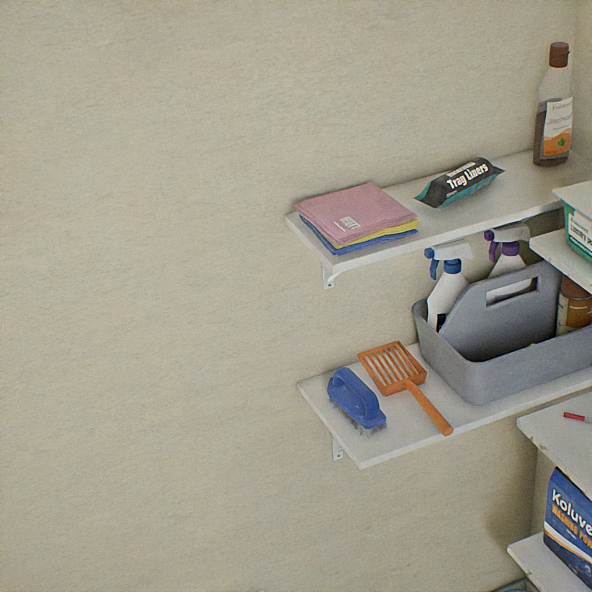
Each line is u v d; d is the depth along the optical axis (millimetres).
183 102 1658
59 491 1937
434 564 2539
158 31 1583
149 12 1563
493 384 1936
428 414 1924
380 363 2048
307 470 2190
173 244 1780
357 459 1856
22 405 1810
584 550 1979
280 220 1849
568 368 2011
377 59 1771
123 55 1579
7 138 1566
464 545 2553
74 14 1517
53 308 1742
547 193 1857
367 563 2427
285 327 1974
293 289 1938
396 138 1868
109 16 1540
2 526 1921
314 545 2317
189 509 2101
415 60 1804
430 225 1784
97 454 1933
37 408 1826
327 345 2042
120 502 2014
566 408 1942
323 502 2260
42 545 1984
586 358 2017
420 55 1804
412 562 2498
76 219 1679
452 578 2599
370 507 2334
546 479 2491
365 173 1877
